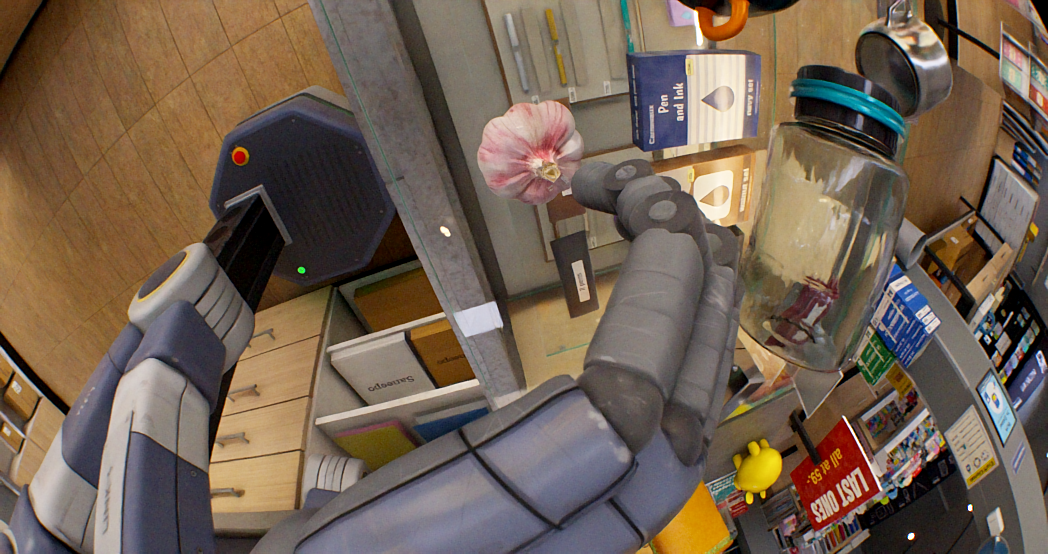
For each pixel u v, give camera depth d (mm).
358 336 1309
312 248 965
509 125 187
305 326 1110
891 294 1330
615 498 54
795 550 3782
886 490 2176
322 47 817
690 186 486
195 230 1087
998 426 547
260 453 810
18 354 1161
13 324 1022
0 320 957
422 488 51
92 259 1014
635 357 52
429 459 54
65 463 115
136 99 719
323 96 820
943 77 94
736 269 80
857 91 129
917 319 1141
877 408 2519
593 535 53
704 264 67
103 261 1039
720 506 935
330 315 1144
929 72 99
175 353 182
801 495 732
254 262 753
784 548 5434
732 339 87
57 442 126
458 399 873
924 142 1129
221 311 246
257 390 969
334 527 52
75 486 116
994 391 664
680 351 56
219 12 653
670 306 55
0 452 848
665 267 59
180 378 178
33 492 87
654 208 68
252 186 811
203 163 944
